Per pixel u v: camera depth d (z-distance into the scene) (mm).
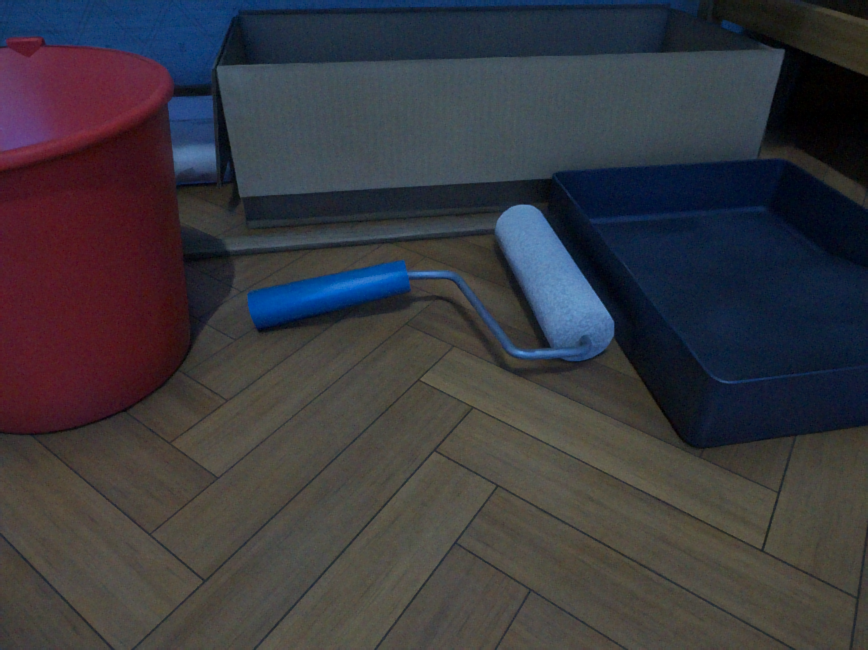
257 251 599
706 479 392
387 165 605
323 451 405
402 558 344
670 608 324
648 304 442
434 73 568
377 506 372
